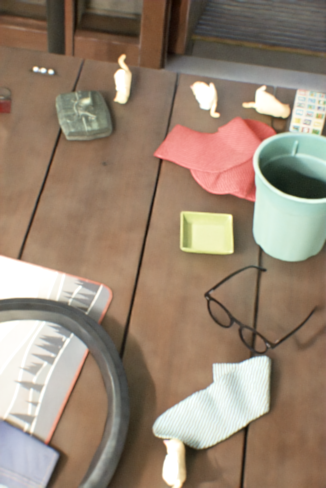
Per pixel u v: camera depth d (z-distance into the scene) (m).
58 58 1.855
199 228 1.555
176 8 3.029
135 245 1.526
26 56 1.852
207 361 1.377
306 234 1.469
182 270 1.496
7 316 1.381
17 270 1.467
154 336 1.401
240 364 1.368
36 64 1.837
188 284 1.476
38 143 1.679
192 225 1.559
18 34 3.011
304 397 1.346
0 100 1.746
